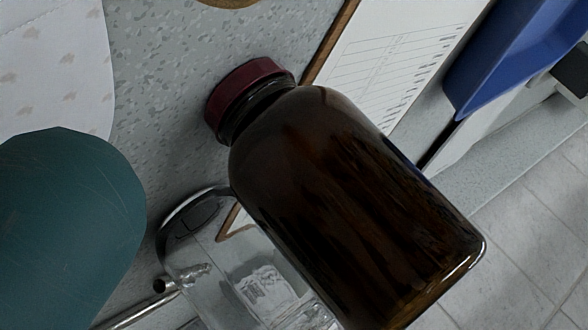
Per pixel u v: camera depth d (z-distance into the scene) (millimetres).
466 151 968
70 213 85
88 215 87
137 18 226
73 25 196
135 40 235
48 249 82
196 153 346
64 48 200
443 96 655
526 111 1257
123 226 92
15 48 184
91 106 233
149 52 247
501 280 915
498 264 937
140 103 270
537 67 722
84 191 87
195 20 252
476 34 547
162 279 452
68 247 84
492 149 1109
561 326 901
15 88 195
